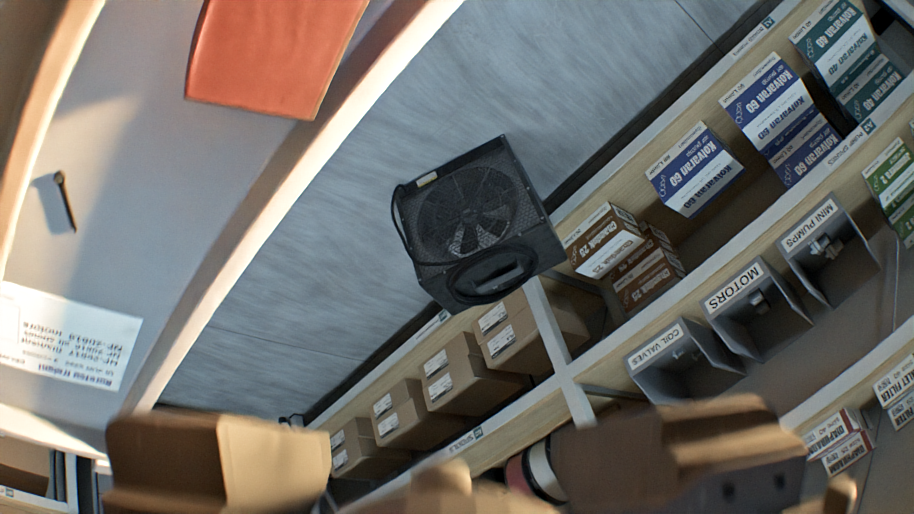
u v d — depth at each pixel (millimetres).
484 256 1265
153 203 282
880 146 991
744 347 1302
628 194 1525
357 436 2053
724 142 1423
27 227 264
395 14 231
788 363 1422
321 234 1561
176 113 248
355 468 2083
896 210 1076
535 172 1587
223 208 299
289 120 270
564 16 1231
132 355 373
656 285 1542
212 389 2008
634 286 1591
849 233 1227
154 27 212
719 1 1273
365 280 1752
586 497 151
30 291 297
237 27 175
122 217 282
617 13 1252
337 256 1642
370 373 1972
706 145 1347
